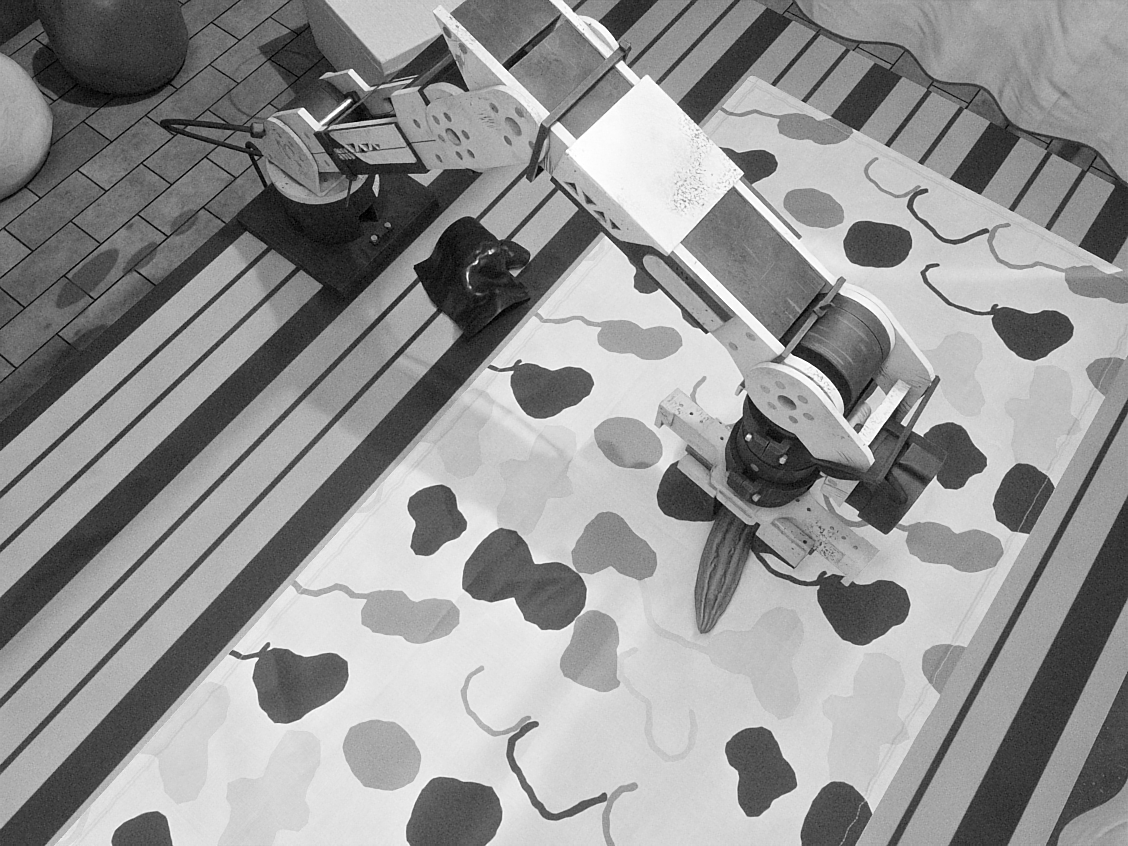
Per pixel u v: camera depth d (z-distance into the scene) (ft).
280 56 6.396
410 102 1.611
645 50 2.966
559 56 1.391
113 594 2.174
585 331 2.498
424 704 2.066
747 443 1.750
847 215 2.677
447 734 2.036
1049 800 1.989
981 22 2.669
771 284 1.430
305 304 2.533
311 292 2.550
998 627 2.154
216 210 5.807
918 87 2.903
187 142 6.050
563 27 1.403
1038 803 1.987
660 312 2.526
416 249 2.616
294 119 2.072
